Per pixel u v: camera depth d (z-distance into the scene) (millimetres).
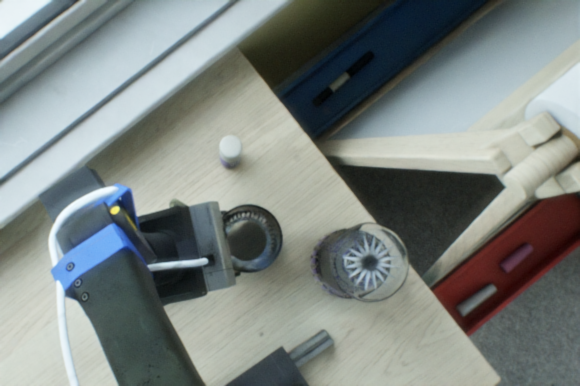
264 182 924
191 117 927
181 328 910
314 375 909
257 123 928
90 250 580
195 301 912
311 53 1539
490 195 1666
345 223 922
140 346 514
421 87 1016
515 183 502
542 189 548
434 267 933
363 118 1115
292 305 914
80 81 845
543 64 700
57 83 844
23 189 845
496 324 1647
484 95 748
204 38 861
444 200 1663
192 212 727
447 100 841
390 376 911
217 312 912
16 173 847
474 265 1233
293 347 911
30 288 910
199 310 912
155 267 674
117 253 571
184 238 754
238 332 911
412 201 1662
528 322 1649
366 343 913
